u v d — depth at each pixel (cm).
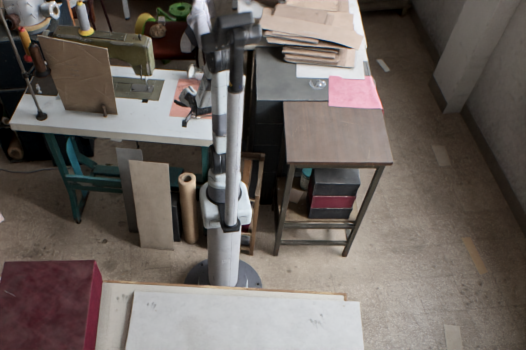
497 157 302.8
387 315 260.1
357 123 222.1
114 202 302.2
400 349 250.2
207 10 279.7
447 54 325.0
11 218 297.1
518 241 282.9
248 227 265.0
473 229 287.7
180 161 318.8
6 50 251.6
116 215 297.1
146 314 156.9
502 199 298.7
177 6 332.0
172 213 262.7
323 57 239.9
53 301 146.1
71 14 300.7
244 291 162.1
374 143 215.5
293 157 212.0
